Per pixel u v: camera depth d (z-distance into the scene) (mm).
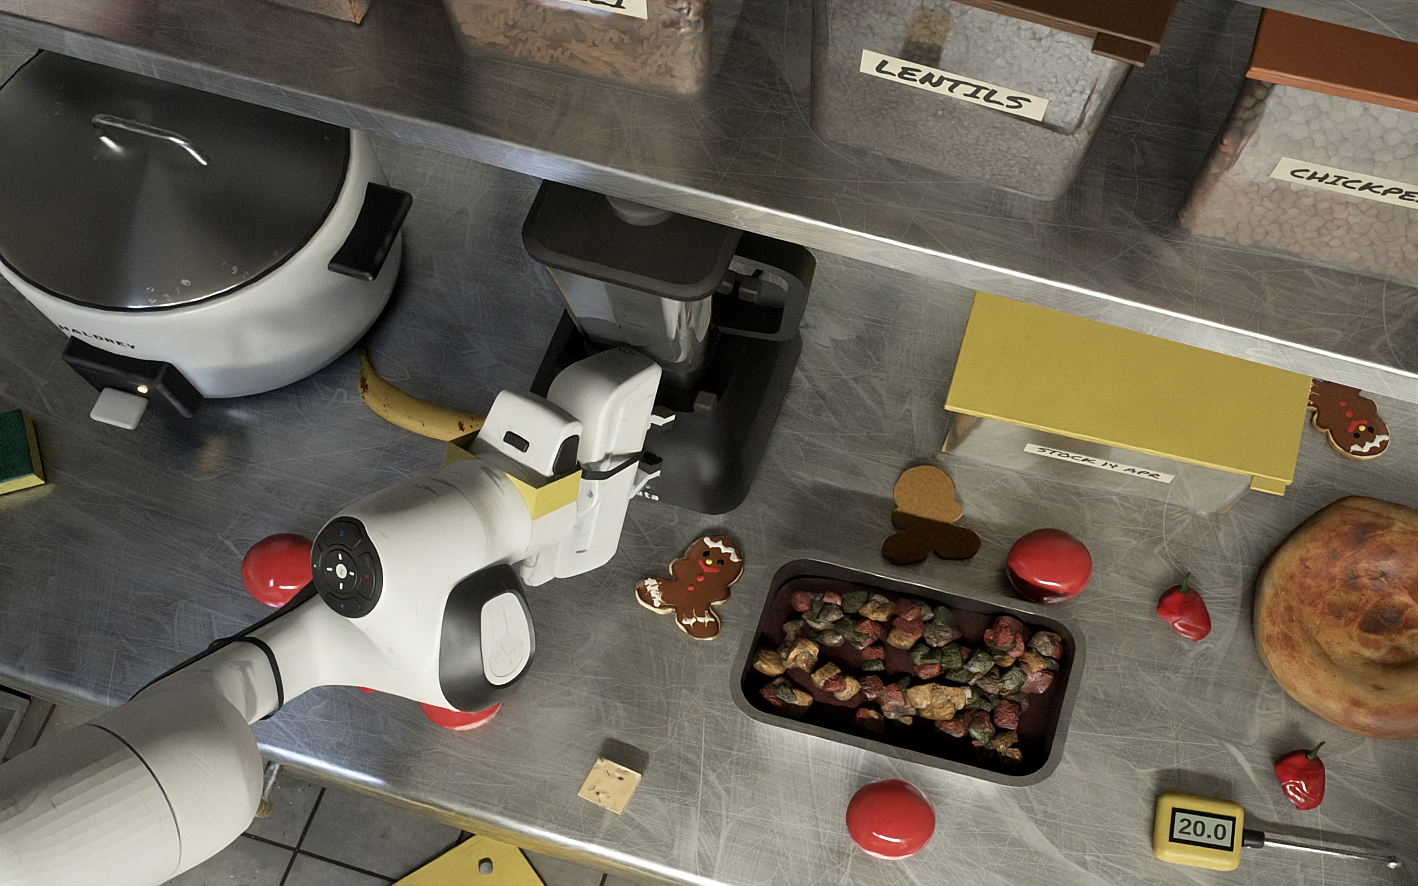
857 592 1352
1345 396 1442
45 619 1400
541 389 1319
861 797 1293
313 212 1282
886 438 1445
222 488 1438
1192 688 1365
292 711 1370
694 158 980
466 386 1468
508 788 1345
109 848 875
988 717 1303
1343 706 1318
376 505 1052
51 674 1384
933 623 1335
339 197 1294
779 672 1326
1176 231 958
